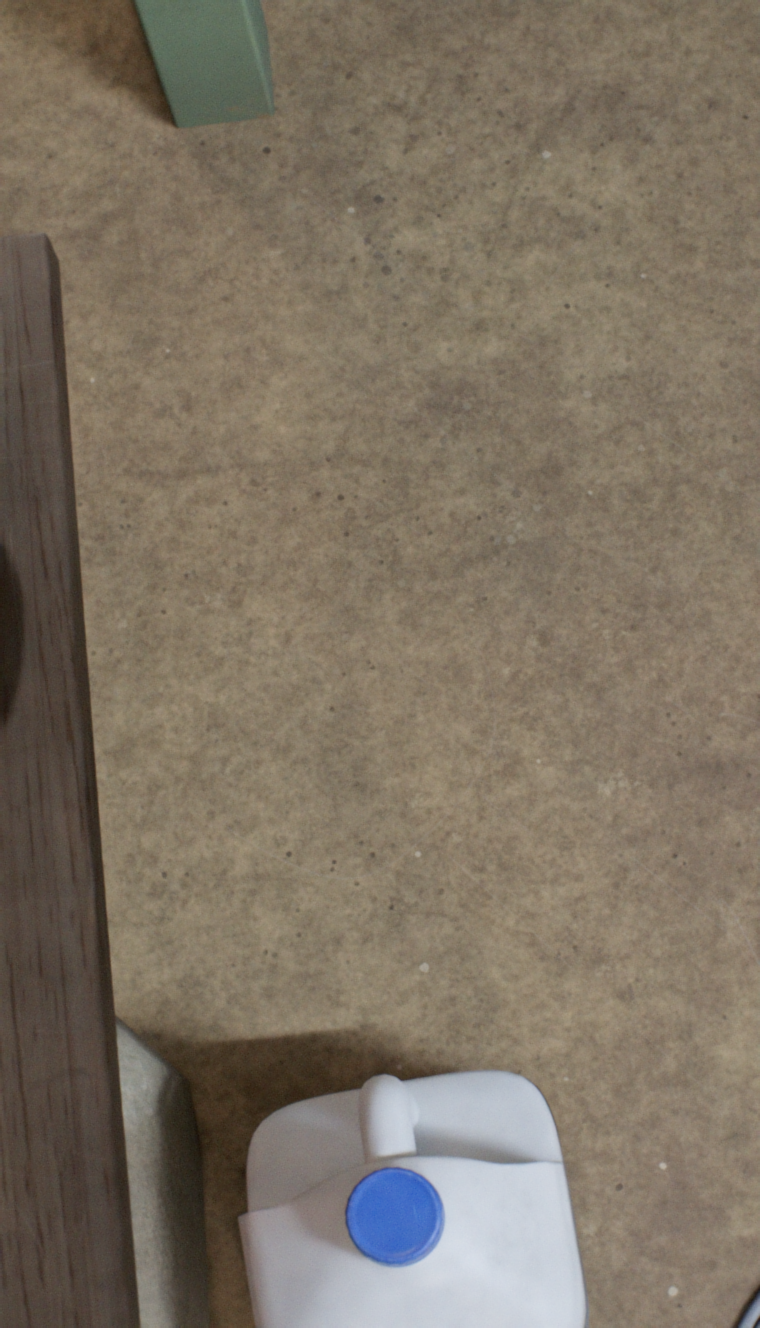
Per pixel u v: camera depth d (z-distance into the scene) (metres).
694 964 1.746
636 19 1.870
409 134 1.863
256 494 1.820
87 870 0.776
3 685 0.787
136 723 1.795
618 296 1.833
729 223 1.838
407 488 1.815
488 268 1.841
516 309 1.835
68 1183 0.759
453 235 1.847
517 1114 1.619
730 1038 1.736
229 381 1.836
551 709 1.782
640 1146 1.726
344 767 1.782
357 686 1.792
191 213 1.860
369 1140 1.531
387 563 1.806
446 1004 1.749
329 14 1.883
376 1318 1.508
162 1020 1.757
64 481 0.799
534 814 1.770
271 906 1.767
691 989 1.743
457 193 1.853
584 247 1.841
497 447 1.817
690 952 1.747
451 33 1.875
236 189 1.862
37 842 0.778
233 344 1.841
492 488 1.812
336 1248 1.508
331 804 1.778
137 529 1.820
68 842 0.778
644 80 1.861
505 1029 1.744
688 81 1.859
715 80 1.859
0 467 0.800
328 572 1.807
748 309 1.826
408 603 1.800
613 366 1.824
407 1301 1.505
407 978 1.754
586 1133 1.729
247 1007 1.756
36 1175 0.760
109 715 1.797
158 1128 1.648
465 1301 1.507
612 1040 1.739
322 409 1.829
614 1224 1.717
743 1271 1.707
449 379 1.828
